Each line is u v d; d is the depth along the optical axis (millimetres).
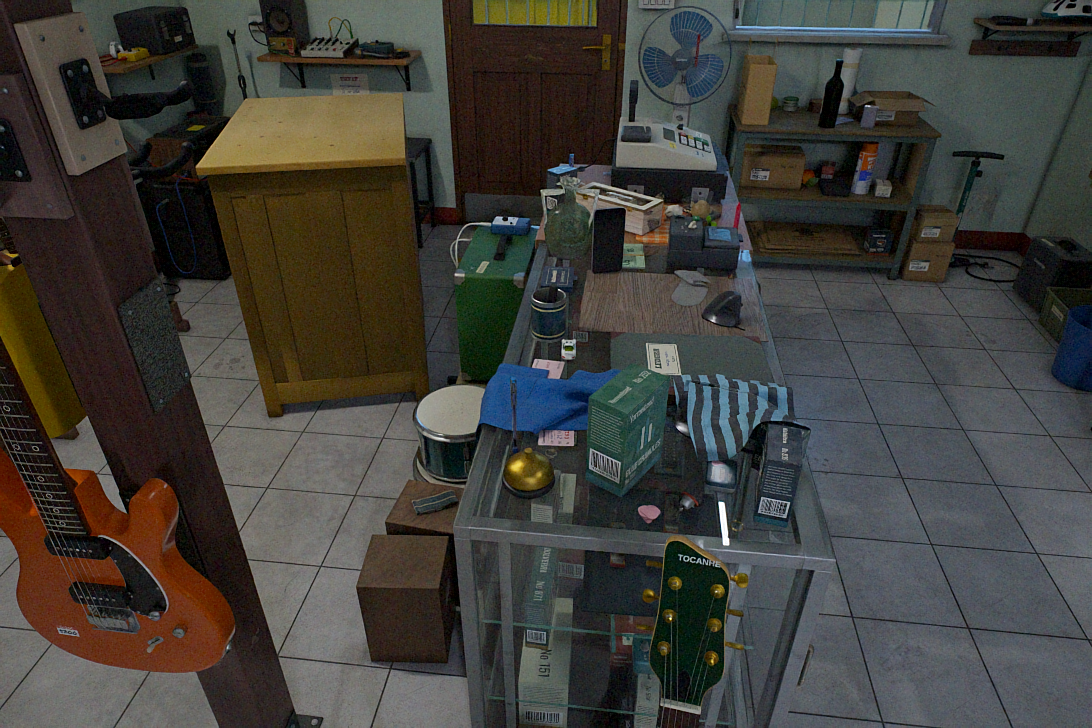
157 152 3425
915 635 1959
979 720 1758
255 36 3932
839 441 2654
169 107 3851
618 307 1624
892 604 2044
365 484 2456
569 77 3871
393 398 2876
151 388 1071
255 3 3841
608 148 4036
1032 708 1784
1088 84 3538
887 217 4060
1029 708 1784
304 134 2519
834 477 2489
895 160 3878
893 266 3731
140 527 999
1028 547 2224
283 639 1945
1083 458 2577
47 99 843
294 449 2611
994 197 3934
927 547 2223
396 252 2503
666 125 2309
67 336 1024
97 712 1771
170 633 1123
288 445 2629
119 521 1035
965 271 3856
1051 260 3367
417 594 1740
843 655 1907
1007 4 3450
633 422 1050
